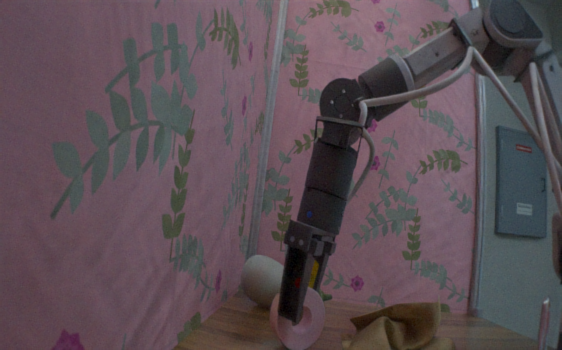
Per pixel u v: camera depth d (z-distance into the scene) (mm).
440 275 664
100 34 140
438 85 281
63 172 126
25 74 96
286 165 725
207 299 397
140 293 212
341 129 346
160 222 241
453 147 707
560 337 278
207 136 339
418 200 694
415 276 669
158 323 246
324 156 355
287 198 714
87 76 135
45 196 115
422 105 728
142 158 203
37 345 109
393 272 674
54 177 120
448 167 701
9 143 93
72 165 132
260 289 498
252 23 488
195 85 285
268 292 499
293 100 748
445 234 678
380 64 362
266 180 723
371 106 333
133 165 192
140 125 195
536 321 1293
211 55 318
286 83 756
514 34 302
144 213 212
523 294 1324
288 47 771
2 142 89
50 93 112
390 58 360
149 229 222
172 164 254
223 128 399
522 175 1380
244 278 509
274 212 711
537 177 1371
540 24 1541
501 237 1381
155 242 234
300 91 751
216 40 327
